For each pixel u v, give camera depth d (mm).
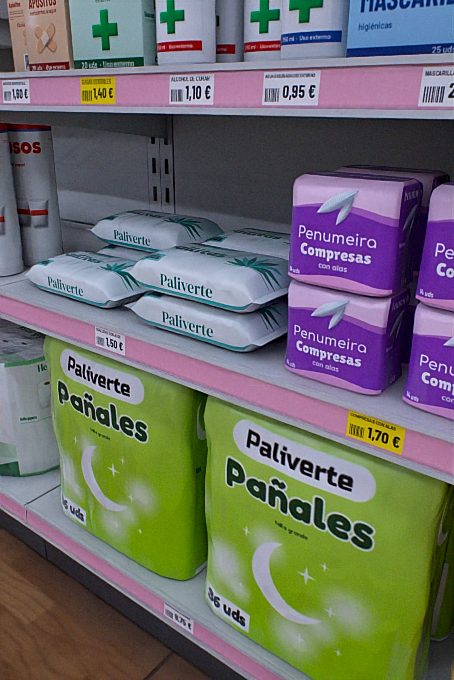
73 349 828
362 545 590
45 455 1062
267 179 928
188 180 1028
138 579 836
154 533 822
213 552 761
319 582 640
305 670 694
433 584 608
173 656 881
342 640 647
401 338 552
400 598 595
